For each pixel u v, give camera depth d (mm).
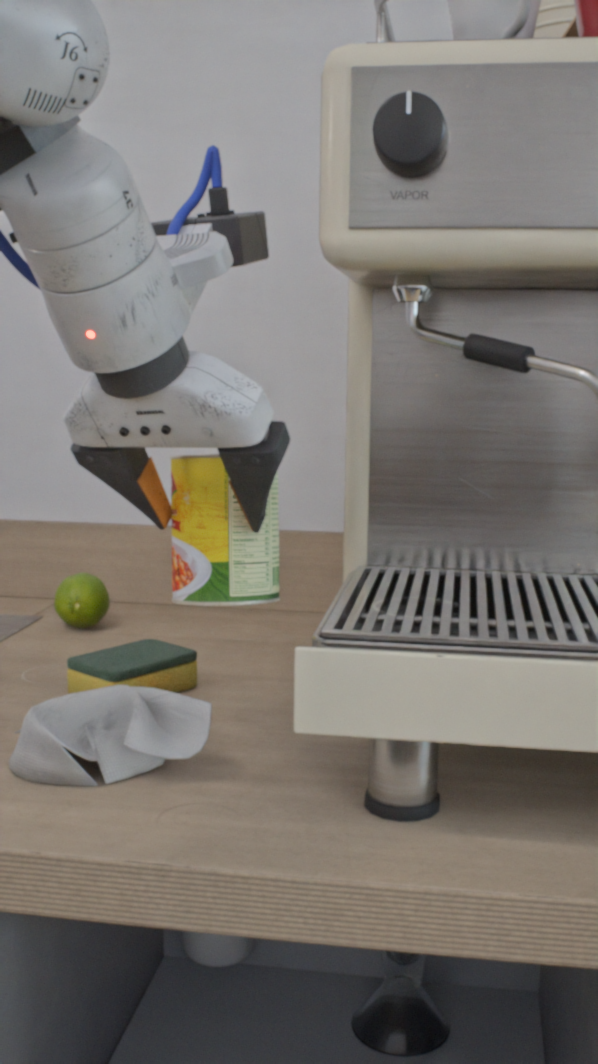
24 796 667
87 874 588
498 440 765
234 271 1155
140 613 1162
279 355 1161
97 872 587
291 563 1175
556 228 587
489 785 697
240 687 902
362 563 796
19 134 518
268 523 723
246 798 671
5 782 689
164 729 731
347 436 793
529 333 751
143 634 1072
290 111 1120
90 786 685
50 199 521
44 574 1222
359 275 661
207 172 688
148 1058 1081
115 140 1153
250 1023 1143
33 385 1209
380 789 644
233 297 1159
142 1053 1088
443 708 584
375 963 1235
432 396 768
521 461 765
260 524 702
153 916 586
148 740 687
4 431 1223
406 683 585
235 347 1167
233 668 958
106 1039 1068
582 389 751
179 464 719
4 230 1188
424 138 561
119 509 1215
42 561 1220
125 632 1079
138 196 555
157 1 1124
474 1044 1111
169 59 1131
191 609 1184
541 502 767
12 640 1041
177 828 625
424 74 584
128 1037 1115
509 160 584
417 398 770
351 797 675
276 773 713
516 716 578
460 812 654
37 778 687
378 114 563
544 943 553
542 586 726
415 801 639
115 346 576
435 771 648
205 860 585
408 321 659
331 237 610
